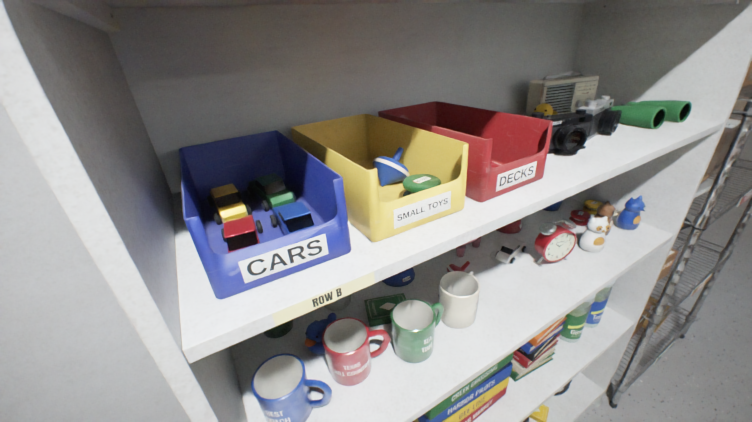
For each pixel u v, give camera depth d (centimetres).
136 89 49.5
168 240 38.6
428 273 83.8
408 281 80.4
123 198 25.3
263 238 41.4
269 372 53.6
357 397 55.6
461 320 65.7
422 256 38.1
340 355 53.0
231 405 42.7
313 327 61.1
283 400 46.9
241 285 32.5
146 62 48.9
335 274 34.8
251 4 52.1
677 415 127.6
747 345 152.2
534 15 85.2
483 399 82.2
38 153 17.7
